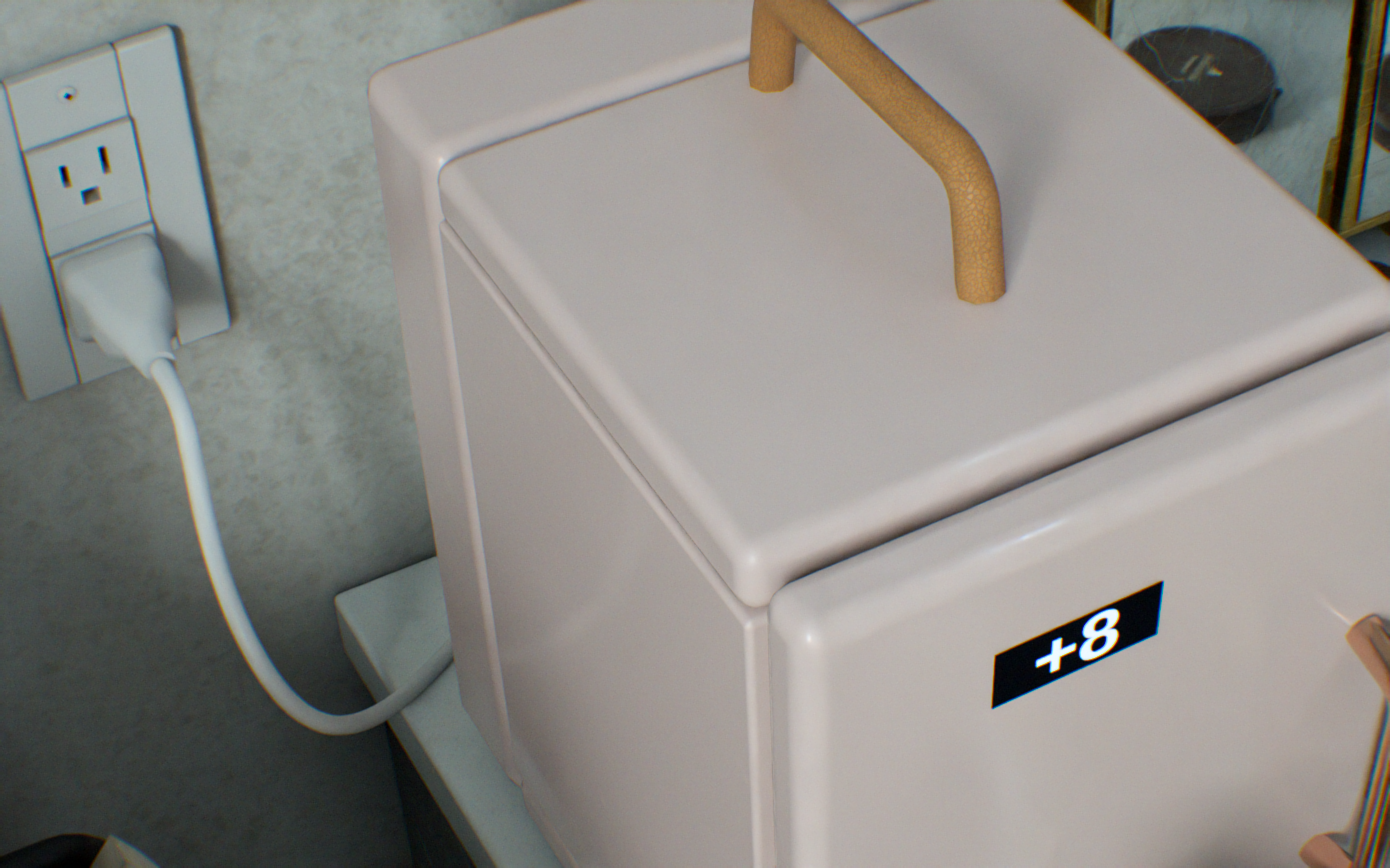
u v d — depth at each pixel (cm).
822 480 55.8
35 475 81.3
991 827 60.8
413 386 74.9
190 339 80.4
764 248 61.7
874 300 60.1
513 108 66.2
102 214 75.7
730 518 55.2
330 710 94.9
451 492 75.4
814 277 60.8
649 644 62.7
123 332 74.5
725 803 61.8
